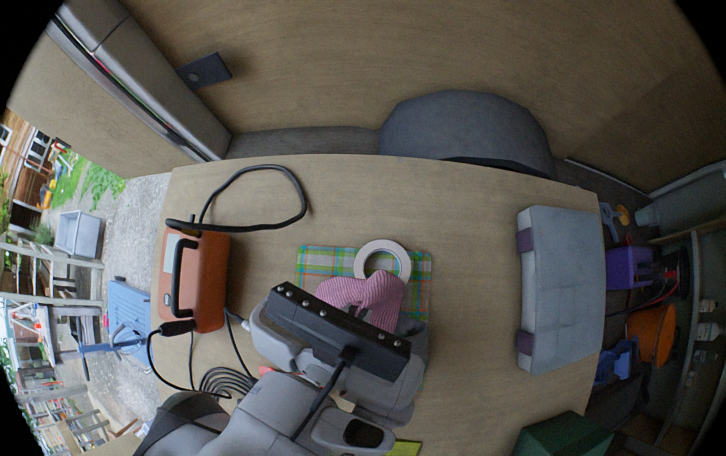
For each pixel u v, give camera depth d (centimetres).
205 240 32.5
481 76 44.7
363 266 37.7
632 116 34.1
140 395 98.8
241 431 10.3
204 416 13.9
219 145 67.2
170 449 8.9
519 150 46.5
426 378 36.1
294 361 21.0
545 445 23.2
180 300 30.3
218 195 43.2
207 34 29.0
